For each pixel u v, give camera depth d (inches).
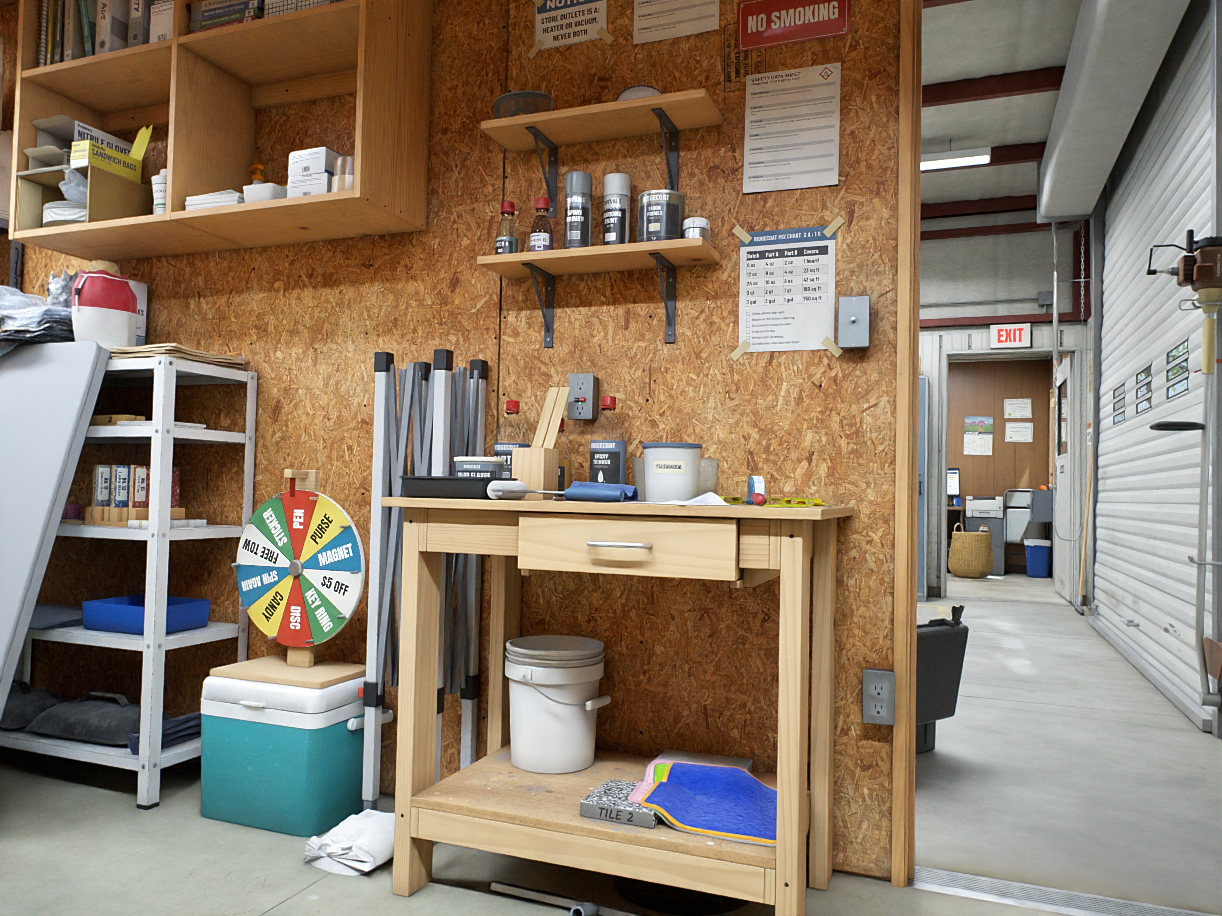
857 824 75.76
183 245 102.04
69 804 88.72
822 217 78.94
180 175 93.15
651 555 63.25
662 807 65.48
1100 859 80.60
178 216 91.64
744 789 70.95
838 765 76.53
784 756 59.95
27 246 116.20
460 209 92.52
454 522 69.96
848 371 77.58
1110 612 212.91
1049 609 266.10
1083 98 174.00
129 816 85.88
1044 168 236.02
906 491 74.95
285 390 99.84
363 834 76.21
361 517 95.43
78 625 96.48
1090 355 271.70
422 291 93.80
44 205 100.27
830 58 79.26
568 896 69.41
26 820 84.32
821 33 79.53
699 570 61.93
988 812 92.09
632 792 68.71
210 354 96.01
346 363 96.96
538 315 88.75
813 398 78.58
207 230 95.77
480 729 89.18
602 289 86.35
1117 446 209.34
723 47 82.91
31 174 100.21
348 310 97.16
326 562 87.93
